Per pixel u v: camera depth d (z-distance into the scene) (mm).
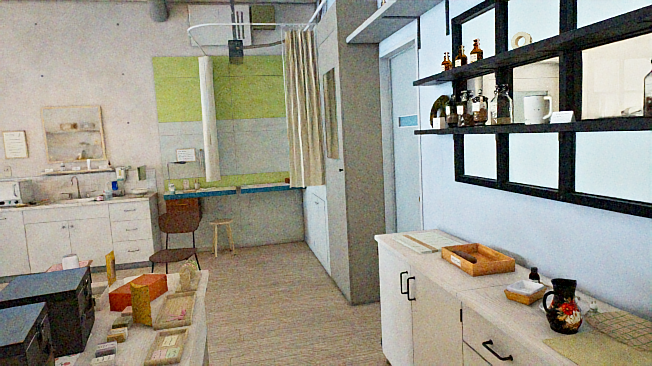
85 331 1427
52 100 5155
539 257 1799
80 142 5248
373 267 3670
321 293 3981
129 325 1532
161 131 5441
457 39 2297
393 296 2433
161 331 1446
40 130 5159
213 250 5566
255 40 5601
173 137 5479
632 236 1364
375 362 2741
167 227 4139
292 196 5891
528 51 1551
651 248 1304
